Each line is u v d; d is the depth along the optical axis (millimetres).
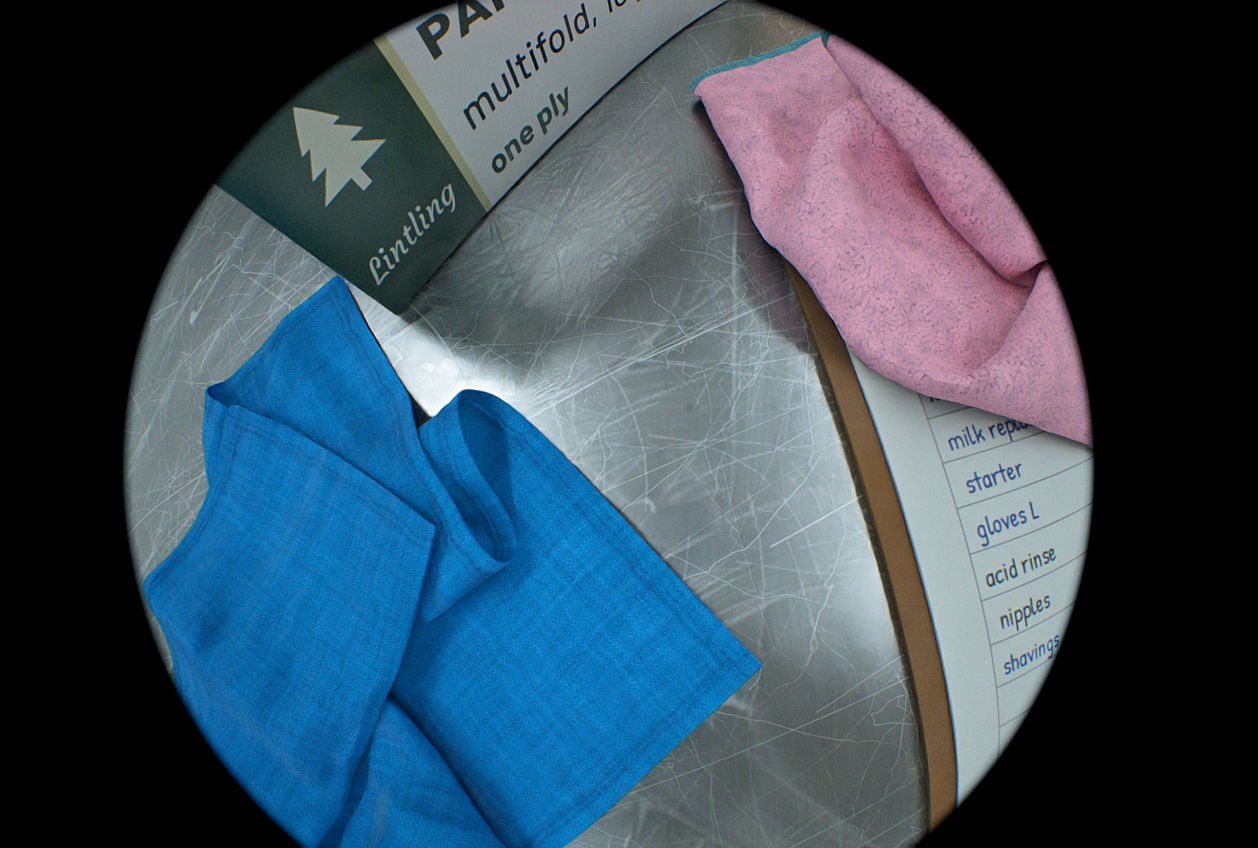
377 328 149
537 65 117
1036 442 103
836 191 104
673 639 117
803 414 120
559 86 129
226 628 120
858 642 110
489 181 137
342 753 114
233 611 123
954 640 102
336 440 143
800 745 109
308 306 154
